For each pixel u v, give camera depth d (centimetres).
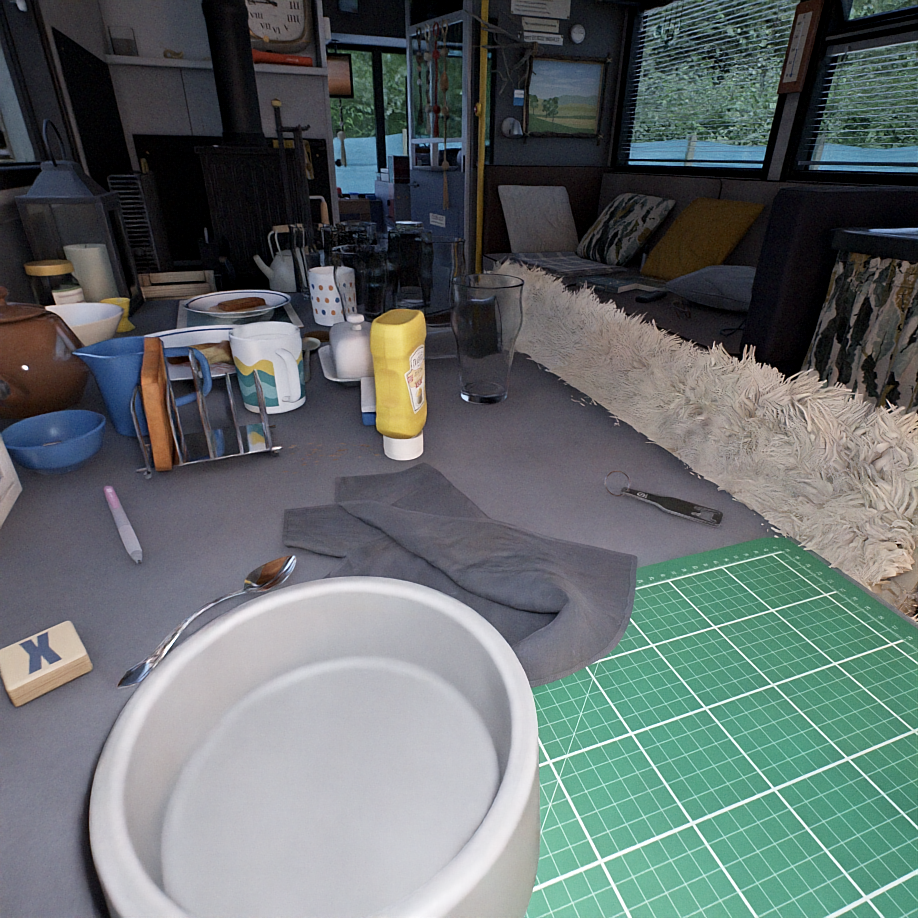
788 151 213.6
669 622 38.6
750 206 214.3
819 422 49.8
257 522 48.9
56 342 65.7
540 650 33.5
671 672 34.8
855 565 45.0
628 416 68.4
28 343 63.3
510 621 38.2
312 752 27.9
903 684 34.2
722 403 59.0
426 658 31.6
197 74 208.8
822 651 36.5
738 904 24.0
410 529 45.5
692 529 48.9
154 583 41.8
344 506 49.5
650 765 29.4
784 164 216.0
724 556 45.1
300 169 155.3
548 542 46.5
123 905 17.6
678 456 60.9
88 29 178.8
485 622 28.4
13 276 95.4
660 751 30.1
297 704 30.3
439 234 336.1
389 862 23.6
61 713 32.0
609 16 286.3
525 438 64.3
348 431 65.3
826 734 31.2
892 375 120.7
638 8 280.7
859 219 134.6
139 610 39.3
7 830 26.5
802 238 131.5
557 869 25.1
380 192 388.5
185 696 26.5
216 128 217.9
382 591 30.7
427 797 26.0
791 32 202.5
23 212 96.9
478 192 297.4
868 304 125.6
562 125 301.0
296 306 118.6
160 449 51.5
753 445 52.8
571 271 245.9
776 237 136.3
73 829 26.6
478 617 28.7
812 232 131.7
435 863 23.6
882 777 29.0
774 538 47.3
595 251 277.2
